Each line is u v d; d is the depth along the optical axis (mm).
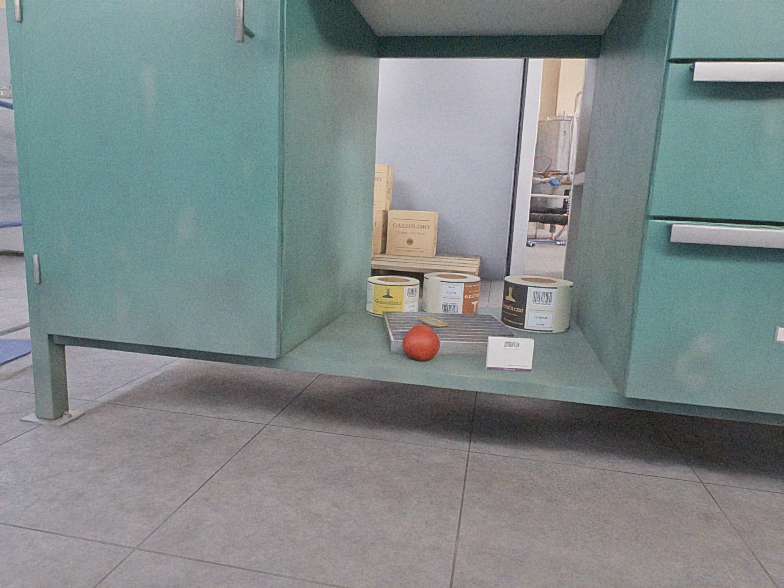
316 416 1127
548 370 920
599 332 1013
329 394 1254
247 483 855
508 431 1100
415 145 3218
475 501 836
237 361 947
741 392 766
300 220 948
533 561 702
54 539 699
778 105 698
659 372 783
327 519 771
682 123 723
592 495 871
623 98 974
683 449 1056
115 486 828
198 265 897
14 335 1602
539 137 7620
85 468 876
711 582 679
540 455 1001
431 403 1230
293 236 922
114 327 949
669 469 971
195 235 889
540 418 1175
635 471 958
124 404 1139
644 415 1222
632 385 793
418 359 923
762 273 735
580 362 977
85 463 892
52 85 893
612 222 979
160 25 840
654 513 828
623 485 907
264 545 707
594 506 839
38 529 717
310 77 939
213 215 877
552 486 892
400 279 1345
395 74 3172
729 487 918
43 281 961
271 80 821
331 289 1162
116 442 970
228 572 654
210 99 845
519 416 1180
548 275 3594
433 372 881
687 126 723
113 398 1168
